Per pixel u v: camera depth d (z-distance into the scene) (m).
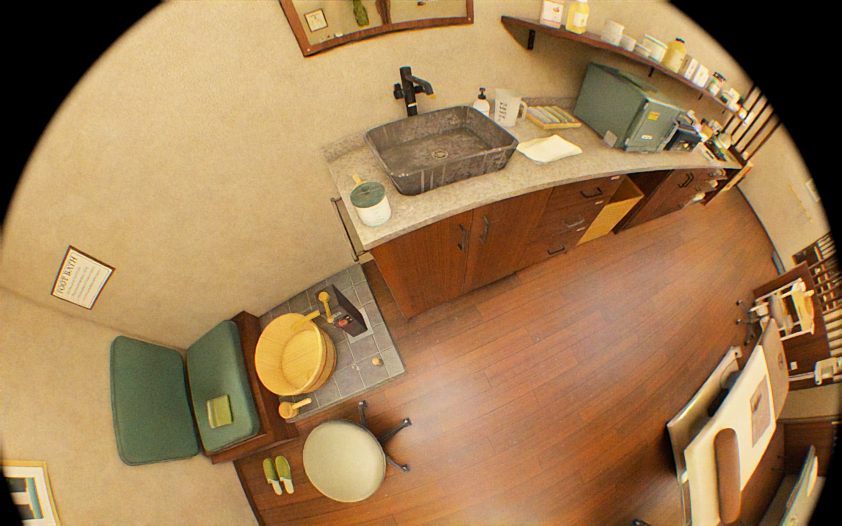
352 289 1.484
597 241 1.478
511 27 0.343
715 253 1.305
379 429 1.400
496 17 0.305
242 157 0.580
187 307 1.061
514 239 1.004
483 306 1.476
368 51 0.400
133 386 0.777
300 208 0.942
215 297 1.140
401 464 1.346
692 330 1.241
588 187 0.752
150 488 0.679
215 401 1.121
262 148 0.592
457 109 0.639
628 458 1.165
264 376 1.214
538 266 1.488
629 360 1.292
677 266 1.354
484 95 0.605
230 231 0.841
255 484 1.403
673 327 1.276
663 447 1.126
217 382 1.162
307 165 0.756
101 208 0.318
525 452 1.279
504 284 1.489
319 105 0.539
